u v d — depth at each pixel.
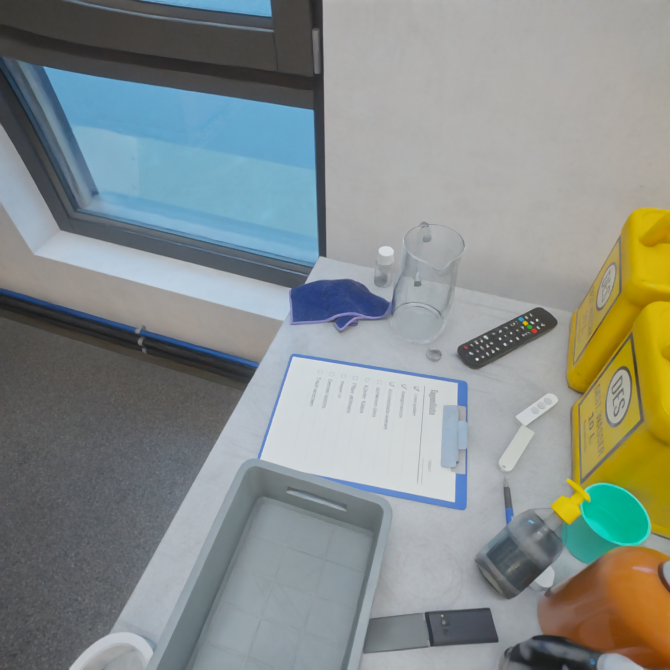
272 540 0.645
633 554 0.443
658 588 0.416
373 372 0.837
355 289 0.929
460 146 0.853
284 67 0.978
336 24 0.777
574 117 0.757
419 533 0.663
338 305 0.910
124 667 0.568
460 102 0.799
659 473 0.556
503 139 0.819
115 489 1.571
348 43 0.792
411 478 0.711
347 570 0.621
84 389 1.831
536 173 0.842
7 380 1.861
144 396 1.808
